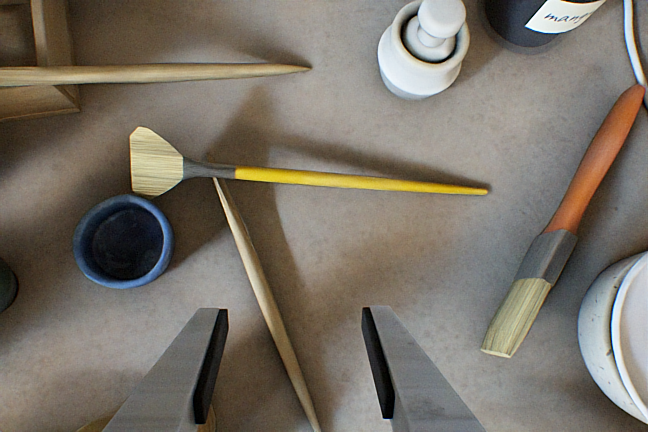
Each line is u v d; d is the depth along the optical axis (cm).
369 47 28.2
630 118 26.2
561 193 27.5
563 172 27.8
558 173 27.7
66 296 23.9
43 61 22.5
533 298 22.9
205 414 8.4
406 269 25.8
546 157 27.8
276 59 27.5
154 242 24.3
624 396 21.2
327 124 27.0
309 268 25.3
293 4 28.2
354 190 26.4
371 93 27.6
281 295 24.9
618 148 25.7
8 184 24.7
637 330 21.0
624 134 25.8
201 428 19.7
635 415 21.8
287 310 24.8
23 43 25.6
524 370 25.3
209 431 21.1
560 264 23.4
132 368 23.5
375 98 27.6
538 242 25.6
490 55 28.8
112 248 24.1
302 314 24.8
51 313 23.7
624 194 27.8
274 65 26.2
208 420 21.3
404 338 10.0
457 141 27.5
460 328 25.4
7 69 20.6
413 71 24.5
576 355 25.7
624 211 27.6
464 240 26.4
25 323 23.5
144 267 24.0
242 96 26.8
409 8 24.4
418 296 25.6
